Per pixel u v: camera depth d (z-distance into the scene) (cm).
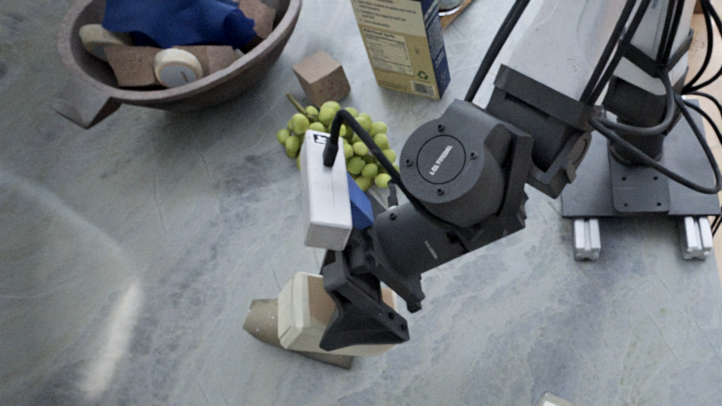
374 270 39.8
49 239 71.0
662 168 41.4
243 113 81.2
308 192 35.2
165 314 65.7
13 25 89.5
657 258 68.4
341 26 90.1
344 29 89.7
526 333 63.8
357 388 61.0
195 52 71.9
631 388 60.6
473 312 65.2
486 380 61.2
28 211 73.1
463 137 33.9
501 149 36.1
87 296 67.0
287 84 83.9
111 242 70.7
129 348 63.6
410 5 68.2
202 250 69.9
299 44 88.2
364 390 60.9
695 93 64.6
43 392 61.4
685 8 49.7
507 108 40.7
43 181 75.5
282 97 82.6
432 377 61.5
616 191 67.7
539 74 39.0
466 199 33.9
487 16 90.7
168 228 71.6
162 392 61.1
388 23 71.6
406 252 41.1
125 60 69.9
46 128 80.0
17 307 66.4
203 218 72.3
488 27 89.4
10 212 73.0
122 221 72.2
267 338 60.9
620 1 37.5
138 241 70.7
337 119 34.6
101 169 76.5
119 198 74.1
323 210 34.3
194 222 72.0
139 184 75.2
